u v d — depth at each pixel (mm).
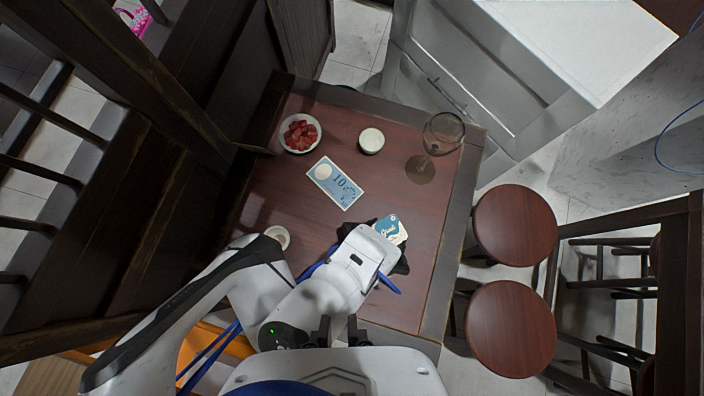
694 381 666
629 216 949
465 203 737
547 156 1570
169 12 575
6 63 1622
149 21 1209
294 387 102
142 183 622
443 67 1129
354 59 1685
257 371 135
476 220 1016
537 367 910
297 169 749
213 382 1056
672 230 823
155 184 659
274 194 732
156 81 556
